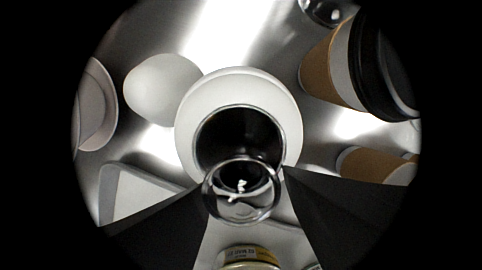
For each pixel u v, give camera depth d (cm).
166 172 17.3
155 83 9.6
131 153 16.4
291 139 7.1
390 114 6.2
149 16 12.8
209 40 13.9
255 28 13.8
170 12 12.9
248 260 17.4
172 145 16.4
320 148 17.5
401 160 10.9
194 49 14.0
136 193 17.5
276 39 14.2
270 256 19.3
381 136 17.5
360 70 5.9
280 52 14.5
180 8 12.9
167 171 17.2
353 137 17.3
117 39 13.1
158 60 10.9
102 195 15.3
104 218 16.7
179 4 12.7
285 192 18.8
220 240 20.1
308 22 13.8
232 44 14.1
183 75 11.7
